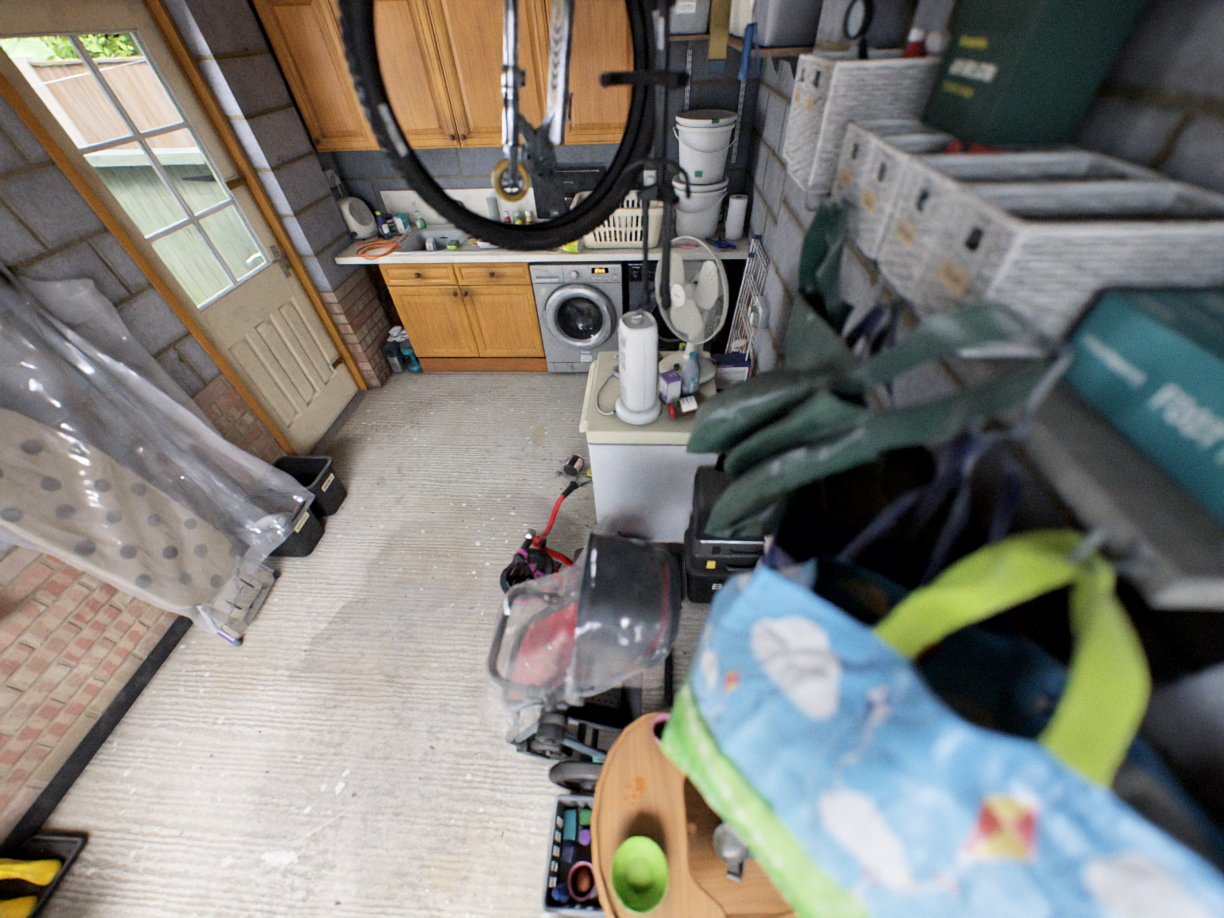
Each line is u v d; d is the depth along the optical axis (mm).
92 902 1452
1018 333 424
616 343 3241
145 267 1890
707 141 2498
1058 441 437
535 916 1397
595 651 1025
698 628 2023
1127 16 559
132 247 1841
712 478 1706
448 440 2972
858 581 584
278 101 2437
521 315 3124
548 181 2923
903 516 1088
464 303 3095
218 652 2017
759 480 739
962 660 535
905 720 388
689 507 2005
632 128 1089
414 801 1611
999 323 431
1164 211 531
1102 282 470
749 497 767
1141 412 424
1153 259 451
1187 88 523
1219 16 494
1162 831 412
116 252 1795
